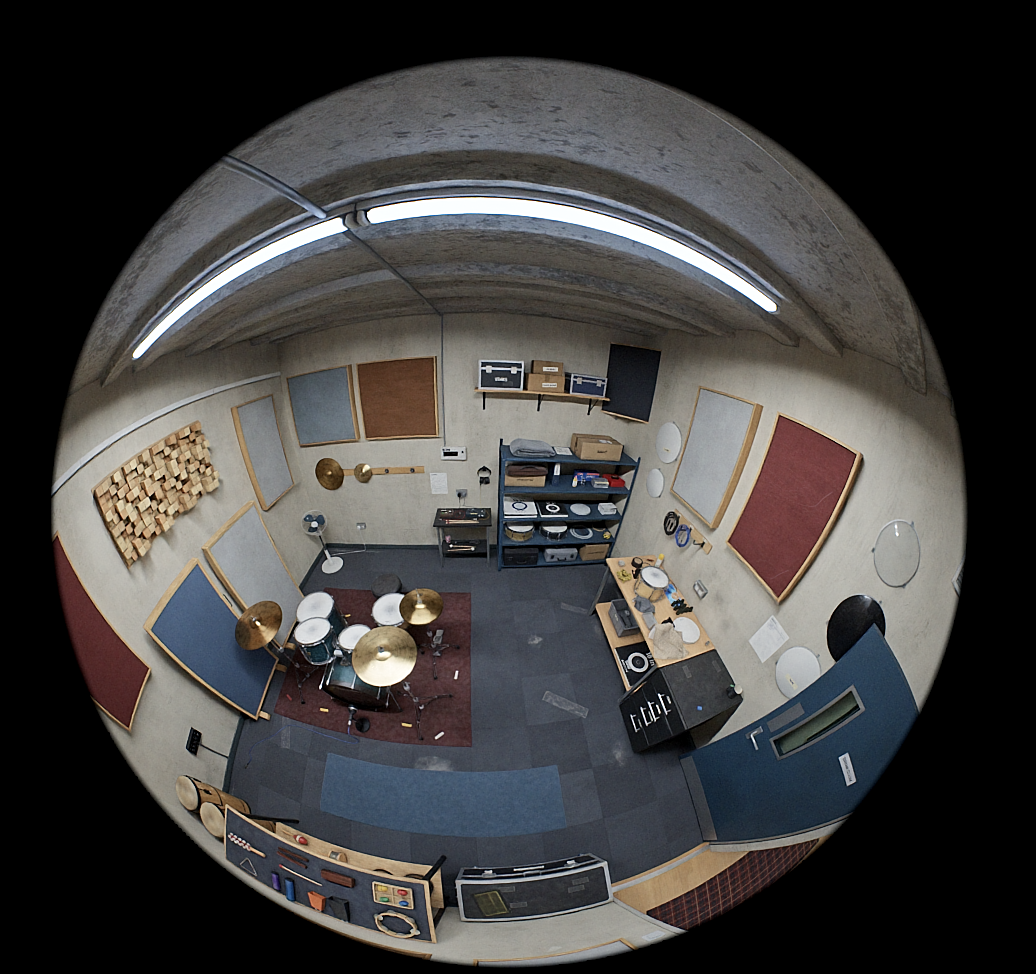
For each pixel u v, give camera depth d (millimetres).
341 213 308
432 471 3177
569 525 3706
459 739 1705
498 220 556
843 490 618
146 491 647
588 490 2999
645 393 2502
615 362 2561
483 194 348
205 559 1328
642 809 1066
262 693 1501
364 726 1636
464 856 794
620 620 2423
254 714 1274
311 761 1206
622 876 520
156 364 528
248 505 1791
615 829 953
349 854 497
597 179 291
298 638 1457
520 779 1425
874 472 436
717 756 1022
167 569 872
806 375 771
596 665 2376
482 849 866
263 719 1341
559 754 1616
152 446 697
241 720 1180
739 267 415
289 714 1504
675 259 620
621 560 2442
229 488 1673
